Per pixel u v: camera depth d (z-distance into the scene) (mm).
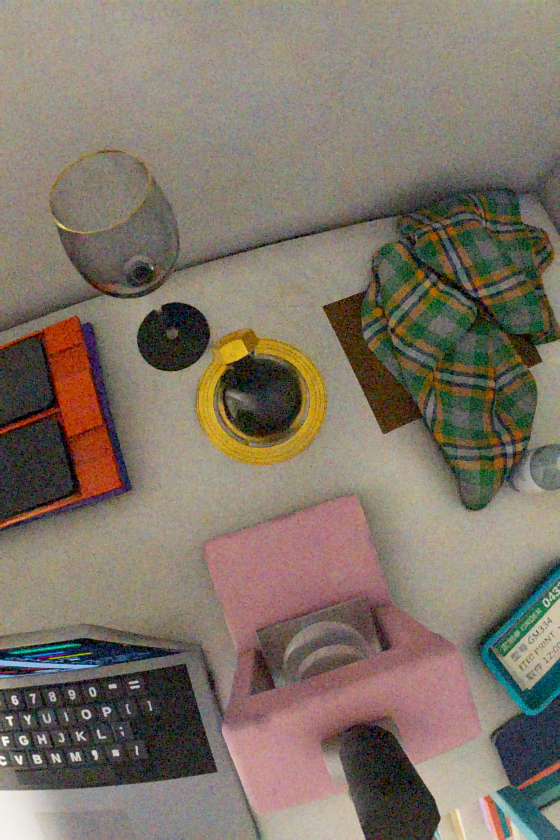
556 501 422
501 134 384
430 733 219
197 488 416
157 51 222
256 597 371
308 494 418
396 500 419
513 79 311
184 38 219
